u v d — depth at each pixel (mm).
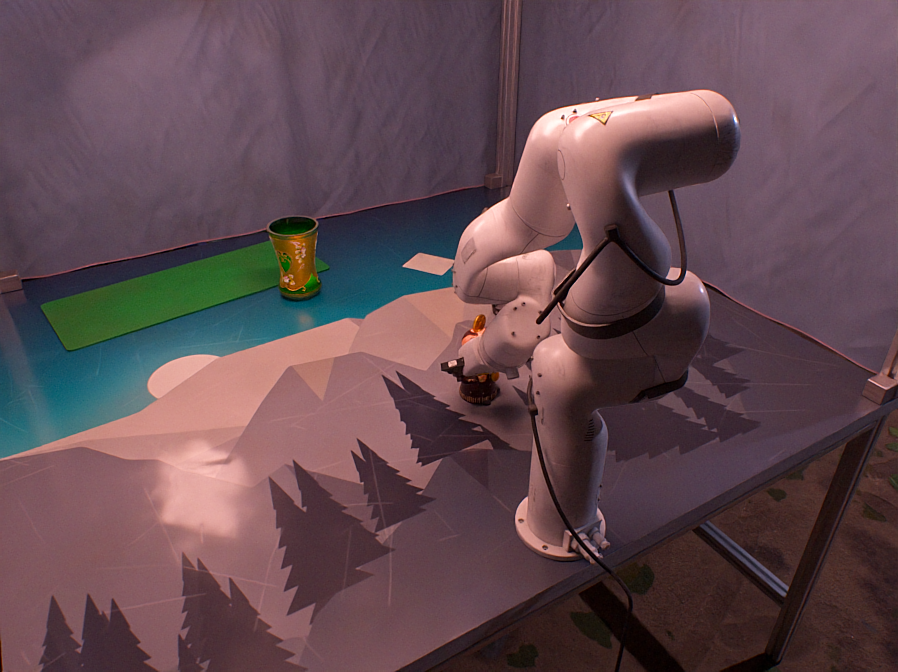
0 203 1502
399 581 899
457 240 1802
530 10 1875
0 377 1271
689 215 1589
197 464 1081
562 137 605
